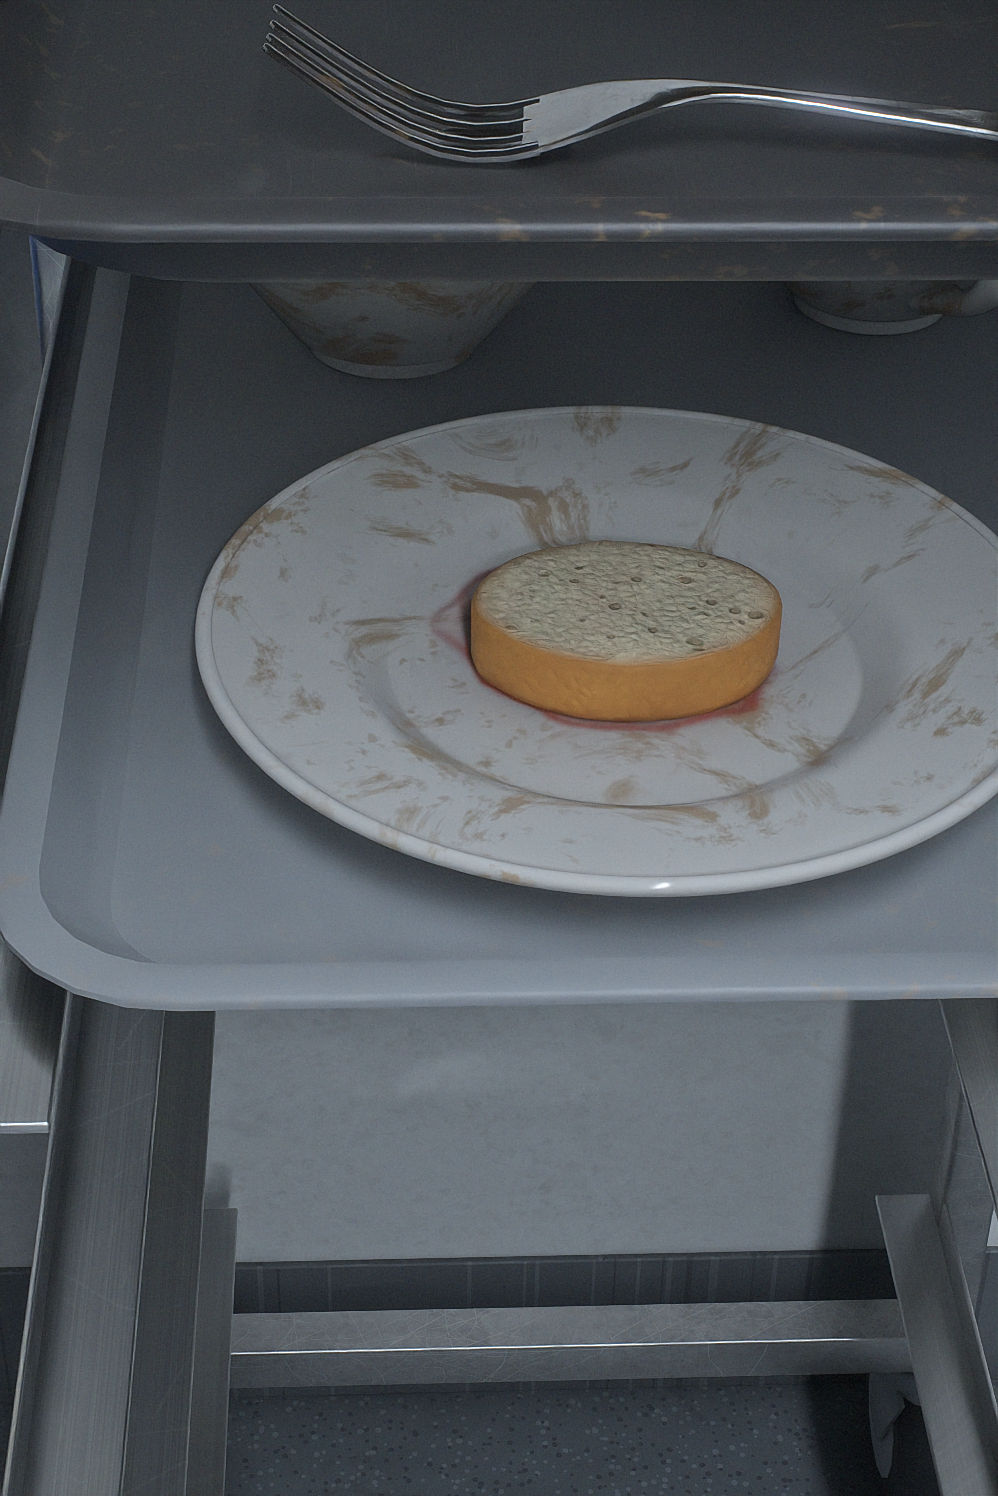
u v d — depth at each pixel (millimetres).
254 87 518
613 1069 1267
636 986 537
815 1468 1360
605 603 632
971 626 641
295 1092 1266
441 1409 1386
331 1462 1357
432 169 488
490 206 439
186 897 581
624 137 502
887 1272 1355
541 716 626
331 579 655
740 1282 1354
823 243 453
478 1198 1315
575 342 798
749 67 531
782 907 583
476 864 557
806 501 689
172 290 819
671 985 537
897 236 438
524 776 606
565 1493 1344
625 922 577
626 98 491
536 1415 1384
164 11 550
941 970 543
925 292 778
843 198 444
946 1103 1177
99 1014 802
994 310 821
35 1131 526
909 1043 1265
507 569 643
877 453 747
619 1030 1252
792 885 589
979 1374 1118
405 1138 1287
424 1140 1289
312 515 674
